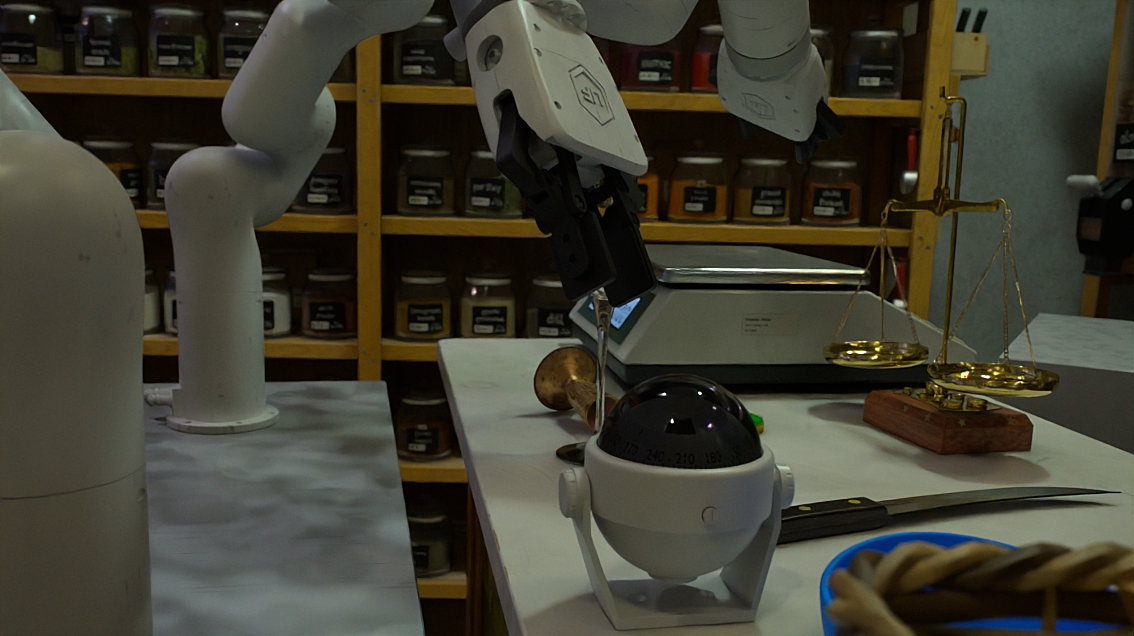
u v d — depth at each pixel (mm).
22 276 444
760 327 1097
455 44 658
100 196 459
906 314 1121
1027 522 731
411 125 2390
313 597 745
